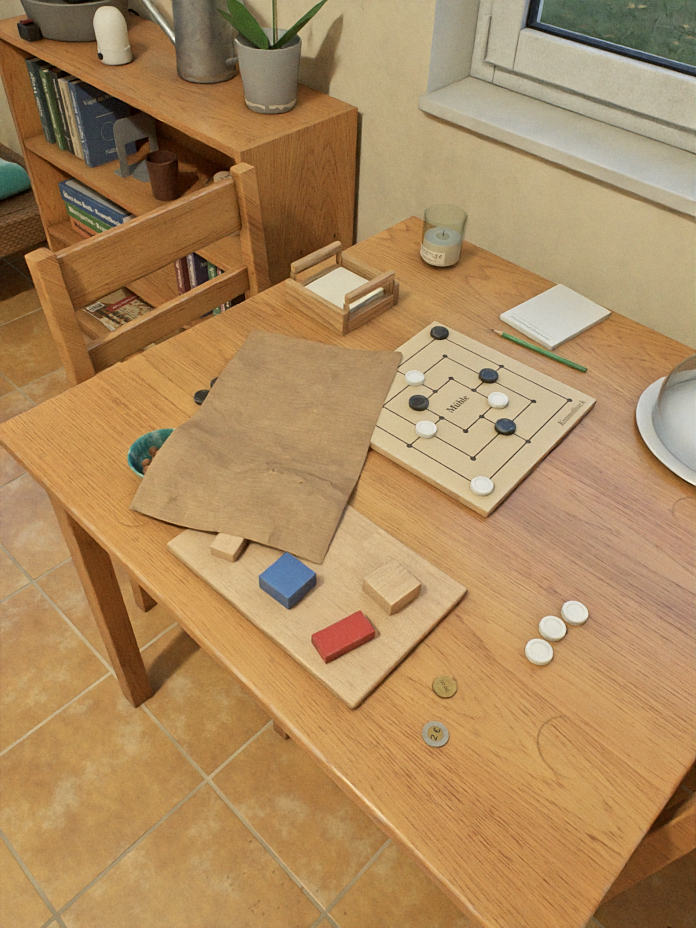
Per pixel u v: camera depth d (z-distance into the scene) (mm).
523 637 811
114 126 1732
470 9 1354
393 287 1205
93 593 1236
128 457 930
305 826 1379
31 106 1917
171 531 898
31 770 1435
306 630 796
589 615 833
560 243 1345
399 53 1384
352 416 1025
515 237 1406
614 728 744
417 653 794
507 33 1325
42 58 1661
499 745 728
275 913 1282
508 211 1389
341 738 729
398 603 804
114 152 1868
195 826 1374
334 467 970
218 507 891
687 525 927
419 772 708
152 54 1659
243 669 776
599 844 669
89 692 1547
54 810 1387
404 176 1522
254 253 1382
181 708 1528
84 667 1585
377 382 1076
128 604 1694
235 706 1534
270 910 1285
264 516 876
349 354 1138
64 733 1486
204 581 850
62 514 1101
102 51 1586
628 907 1304
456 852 661
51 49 1659
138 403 1053
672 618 834
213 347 1145
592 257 1314
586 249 1315
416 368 1105
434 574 850
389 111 1467
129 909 1280
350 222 1659
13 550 1789
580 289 1364
